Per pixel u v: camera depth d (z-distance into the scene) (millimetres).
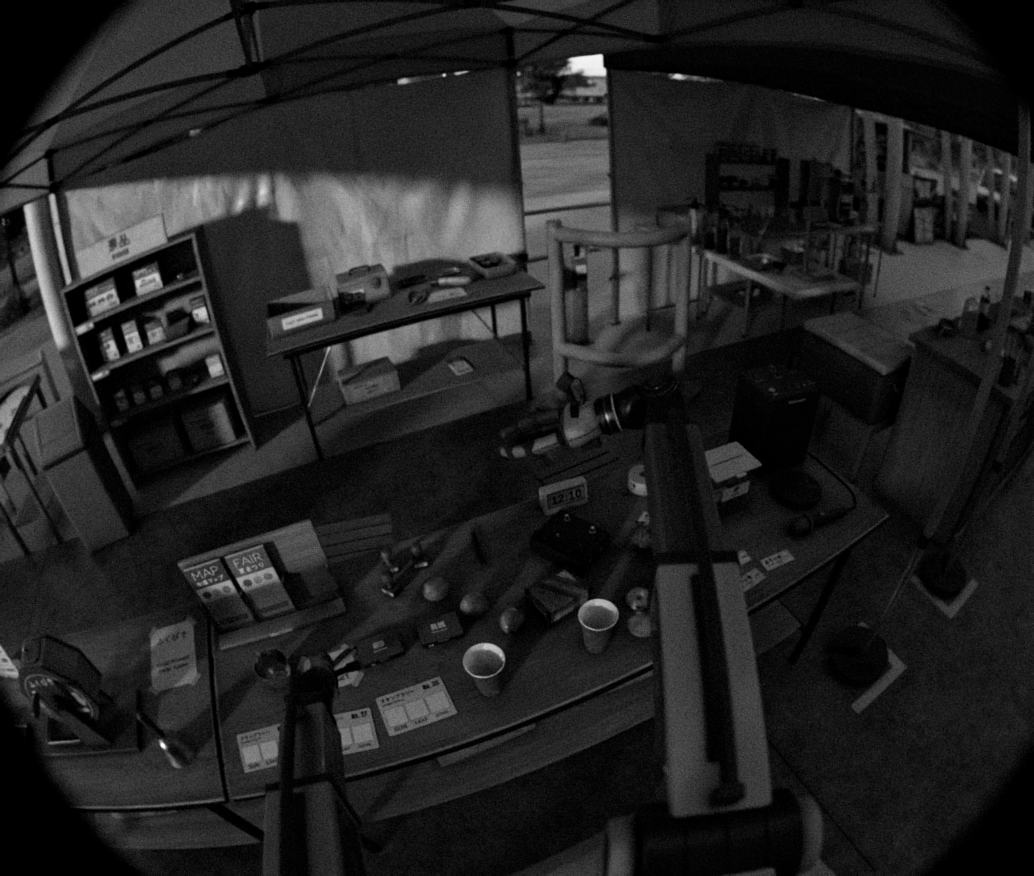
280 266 2987
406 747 920
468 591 1258
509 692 1027
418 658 1102
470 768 1323
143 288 2343
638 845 324
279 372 3302
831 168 3937
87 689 739
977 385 1688
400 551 1374
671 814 327
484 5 1405
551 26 2340
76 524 2148
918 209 6622
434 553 1365
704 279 4106
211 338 2851
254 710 963
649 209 3841
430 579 1219
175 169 2349
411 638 1147
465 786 1274
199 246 2372
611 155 3435
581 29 2128
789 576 1209
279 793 416
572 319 3769
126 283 2416
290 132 2605
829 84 3800
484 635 1151
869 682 1537
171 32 1499
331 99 2568
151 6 1240
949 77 1124
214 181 2511
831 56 1583
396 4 2110
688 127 3591
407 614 1204
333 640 1138
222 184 2542
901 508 2258
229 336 3032
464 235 3403
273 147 2583
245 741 893
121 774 742
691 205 3114
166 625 1135
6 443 1868
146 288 2351
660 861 289
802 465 1551
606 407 815
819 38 1087
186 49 1715
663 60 2555
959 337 1947
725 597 485
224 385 3029
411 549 1297
